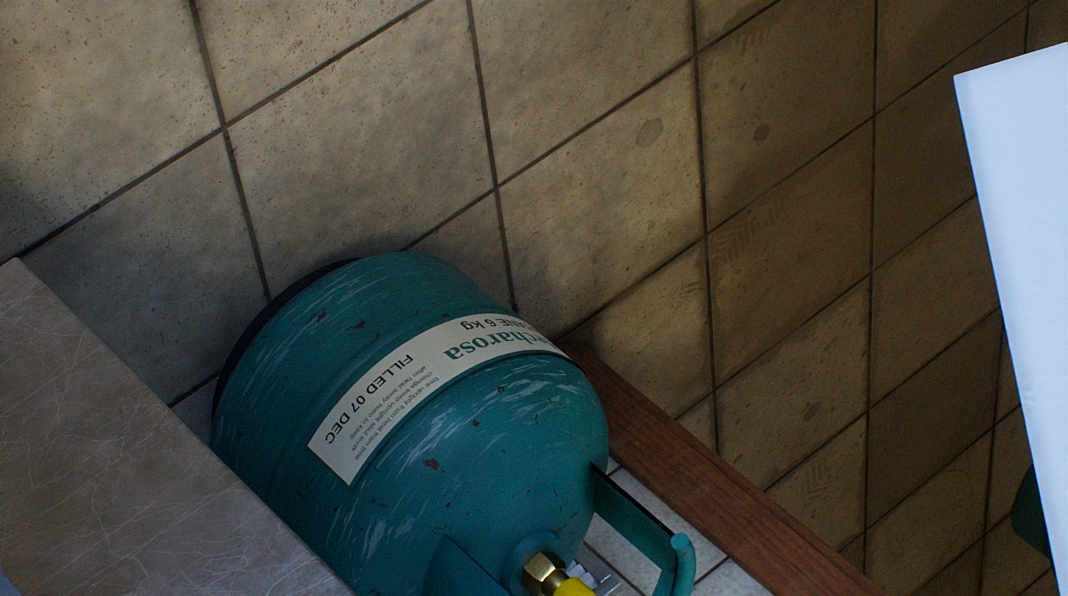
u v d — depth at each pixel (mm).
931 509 3180
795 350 2683
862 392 2853
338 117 1947
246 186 1918
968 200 2769
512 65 2063
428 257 2038
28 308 1542
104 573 1389
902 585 3254
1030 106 57
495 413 1886
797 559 2150
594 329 2379
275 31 1843
